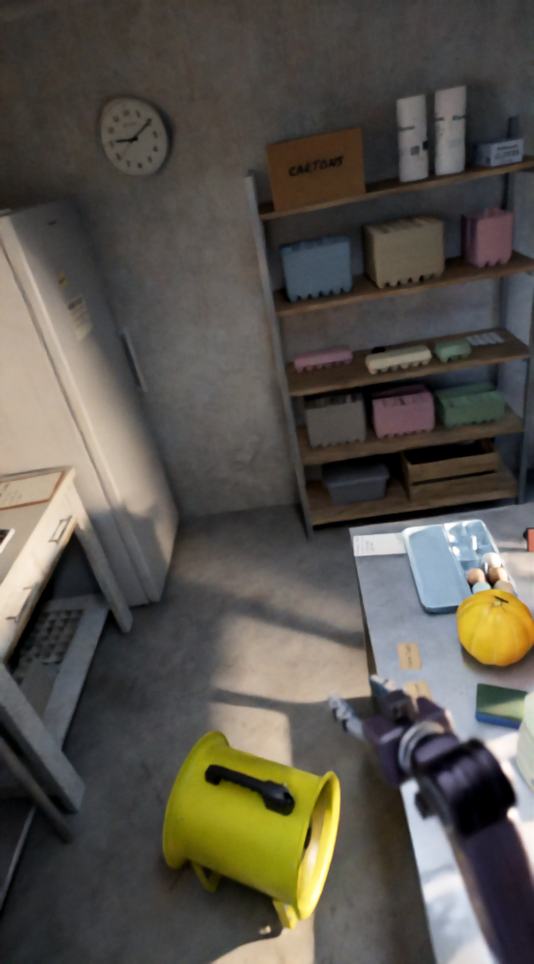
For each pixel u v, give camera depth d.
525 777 0.910
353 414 2.626
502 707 1.004
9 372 2.049
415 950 1.443
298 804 1.437
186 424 3.005
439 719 0.608
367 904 1.545
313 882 1.538
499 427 2.617
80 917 1.644
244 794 1.484
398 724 0.608
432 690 1.093
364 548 1.489
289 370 2.710
